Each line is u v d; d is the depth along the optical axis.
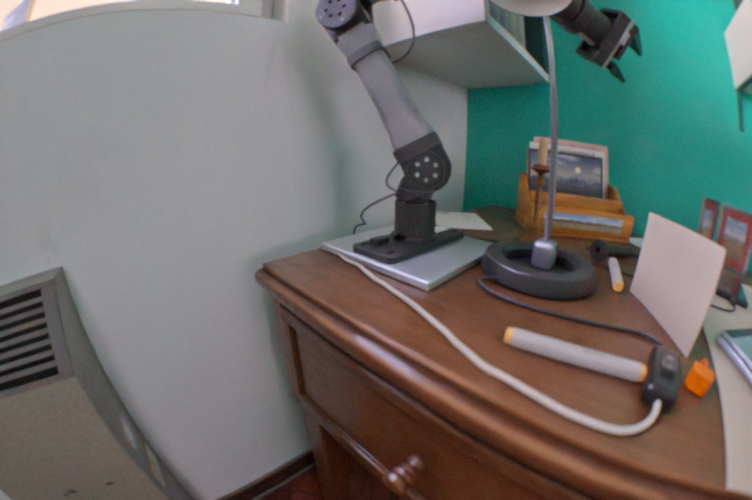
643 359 0.167
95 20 0.205
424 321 0.253
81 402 0.223
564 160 0.567
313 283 0.330
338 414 0.348
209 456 0.511
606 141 0.572
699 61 0.275
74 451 0.208
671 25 0.293
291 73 0.450
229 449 0.546
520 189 0.609
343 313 0.268
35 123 0.200
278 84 0.441
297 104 0.477
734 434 0.054
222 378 0.505
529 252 0.383
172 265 0.402
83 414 0.224
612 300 0.265
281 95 0.451
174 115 0.346
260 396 0.578
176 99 0.340
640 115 0.479
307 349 0.361
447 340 0.224
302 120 0.493
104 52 0.239
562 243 0.473
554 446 0.127
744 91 0.183
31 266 0.240
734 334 0.125
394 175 0.695
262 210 0.489
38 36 0.144
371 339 0.242
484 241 0.444
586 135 0.609
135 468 0.277
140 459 0.304
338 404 0.339
